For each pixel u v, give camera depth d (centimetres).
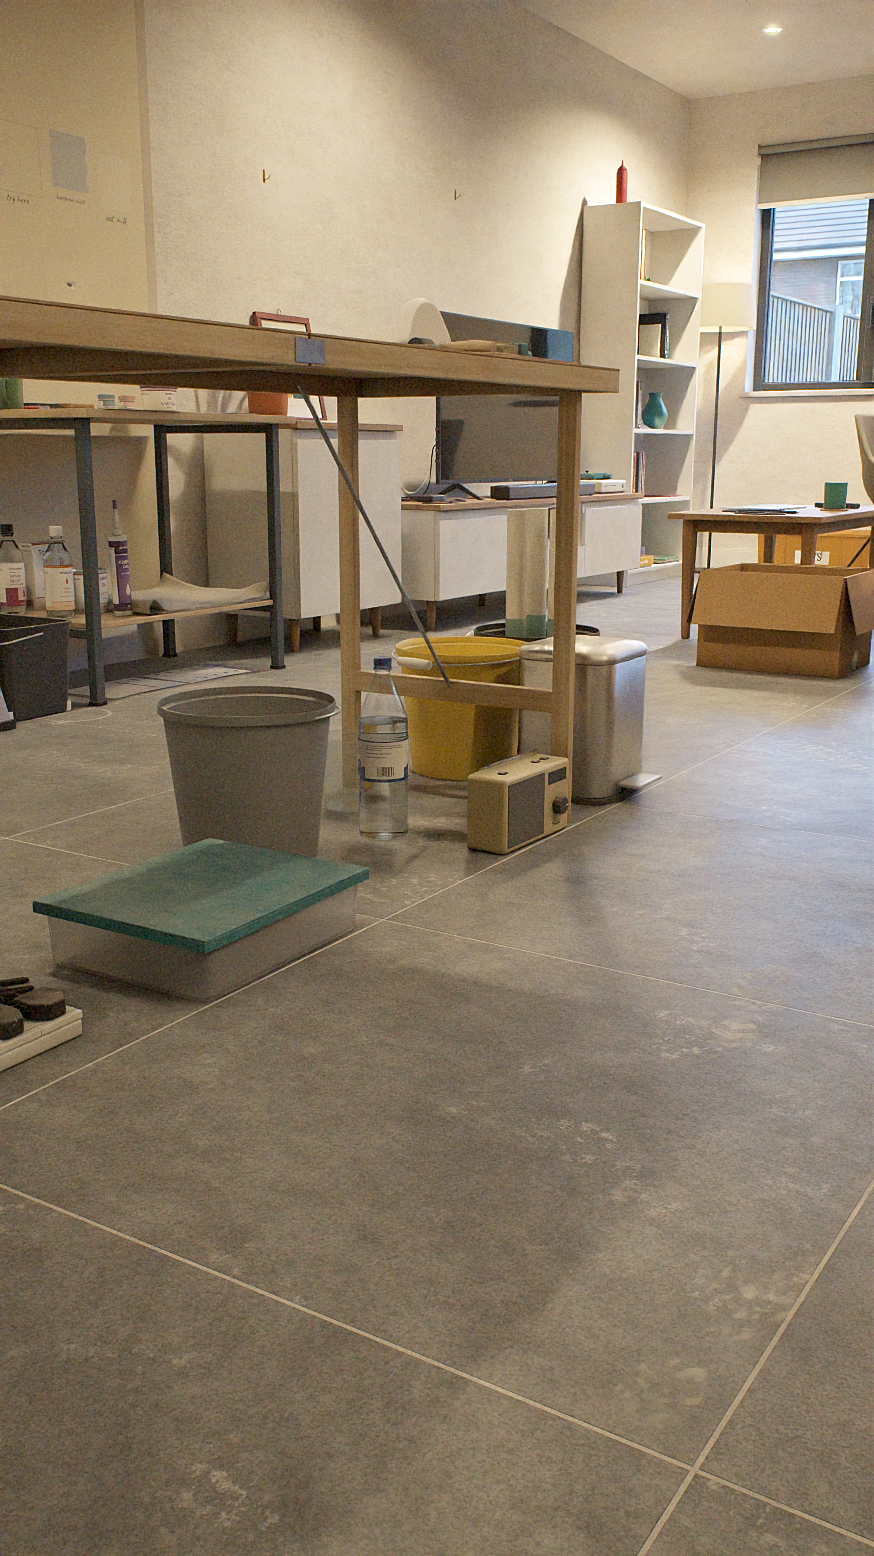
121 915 173.6
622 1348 104.4
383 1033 160.5
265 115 468.8
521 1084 147.7
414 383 261.0
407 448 565.8
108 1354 103.6
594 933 193.9
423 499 524.9
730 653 429.2
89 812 257.9
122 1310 108.9
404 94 533.6
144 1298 110.4
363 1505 88.9
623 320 663.4
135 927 170.5
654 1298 110.6
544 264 641.8
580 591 667.1
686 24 621.6
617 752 265.3
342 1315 108.3
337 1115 140.7
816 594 409.0
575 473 237.3
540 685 264.4
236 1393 99.3
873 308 732.5
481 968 180.7
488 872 221.9
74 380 206.9
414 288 555.6
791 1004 169.3
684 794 272.7
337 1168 130.3
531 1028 162.0
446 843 238.2
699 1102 143.7
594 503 610.9
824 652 413.4
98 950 186.9
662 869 223.7
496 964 182.1
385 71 521.7
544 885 215.3
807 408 752.8
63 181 399.0
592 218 661.8
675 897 209.7
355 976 177.8
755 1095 145.4
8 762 298.9
